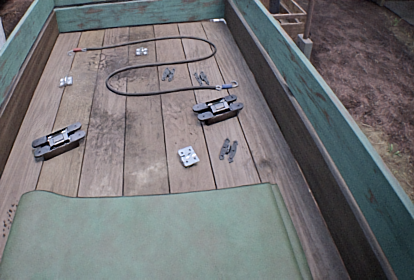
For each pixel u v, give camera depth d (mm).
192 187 745
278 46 857
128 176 786
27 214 670
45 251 617
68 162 835
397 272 398
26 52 1047
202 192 728
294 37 2036
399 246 397
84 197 740
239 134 872
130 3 1425
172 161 815
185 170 788
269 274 556
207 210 687
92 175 795
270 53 921
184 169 791
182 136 885
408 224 381
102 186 766
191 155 805
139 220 681
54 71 1211
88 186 768
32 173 809
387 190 430
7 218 700
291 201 684
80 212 705
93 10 1435
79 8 1428
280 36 839
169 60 1213
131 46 1324
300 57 730
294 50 759
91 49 1318
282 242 603
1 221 693
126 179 779
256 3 1013
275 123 894
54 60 1280
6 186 777
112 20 1460
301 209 664
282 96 848
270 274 556
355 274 507
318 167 657
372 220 465
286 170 756
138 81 1116
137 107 1001
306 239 606
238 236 628
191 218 674
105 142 887
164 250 621
